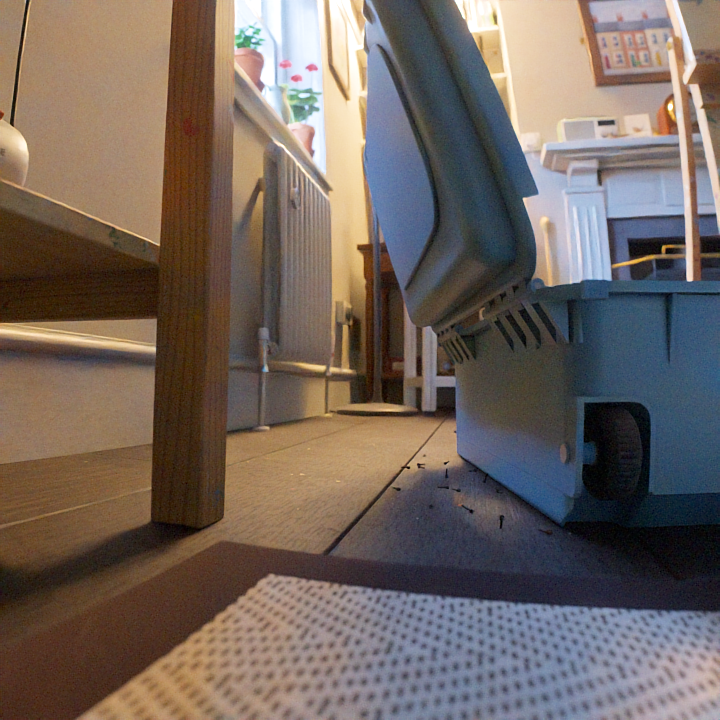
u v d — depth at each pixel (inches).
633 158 80.05
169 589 10.28
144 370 36.95
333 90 93.29
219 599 9.83
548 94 90.98
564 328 14.33
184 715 5.98
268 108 58.32
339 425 56.53
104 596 10.30
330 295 69.31
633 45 83.18
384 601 9.64
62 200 31.03
